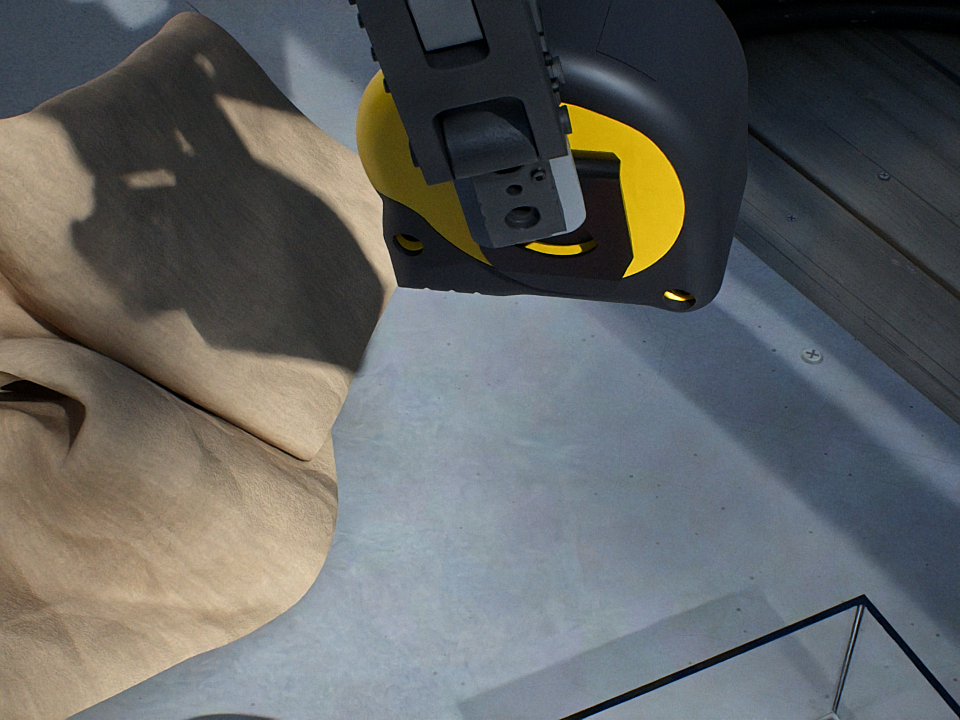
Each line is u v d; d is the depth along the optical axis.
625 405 0.754
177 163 0.723
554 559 0.704
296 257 0.748
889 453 0.744
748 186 1.673
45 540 0.687
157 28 0.862
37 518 0.687
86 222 0.694
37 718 0.637
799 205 1.661
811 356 0.773
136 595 0.681
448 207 0.466
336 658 0.671
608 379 0.762
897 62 1.800
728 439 0.745
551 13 0.437
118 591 0.681
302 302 0.733
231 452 0.684
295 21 0.901
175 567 0.676
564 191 0.435
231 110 0.766
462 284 0.485
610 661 0.675
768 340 0.780
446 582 0.695
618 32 0.436
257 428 0.702
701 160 0.442
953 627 0.691
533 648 0.678
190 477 0.668
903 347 1.556
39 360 0.662
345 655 0.672
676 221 0.453
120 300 0.694
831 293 1.593
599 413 0.751
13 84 0.833
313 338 0.726
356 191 0.799
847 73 1.785
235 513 0.675
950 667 0.679
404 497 0.719
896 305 1.587
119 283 0.694
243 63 0.792
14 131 0.688
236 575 0.679
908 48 1.828
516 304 0.787
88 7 0.871
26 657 0.647
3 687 0.639
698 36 0.448
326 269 0.760
